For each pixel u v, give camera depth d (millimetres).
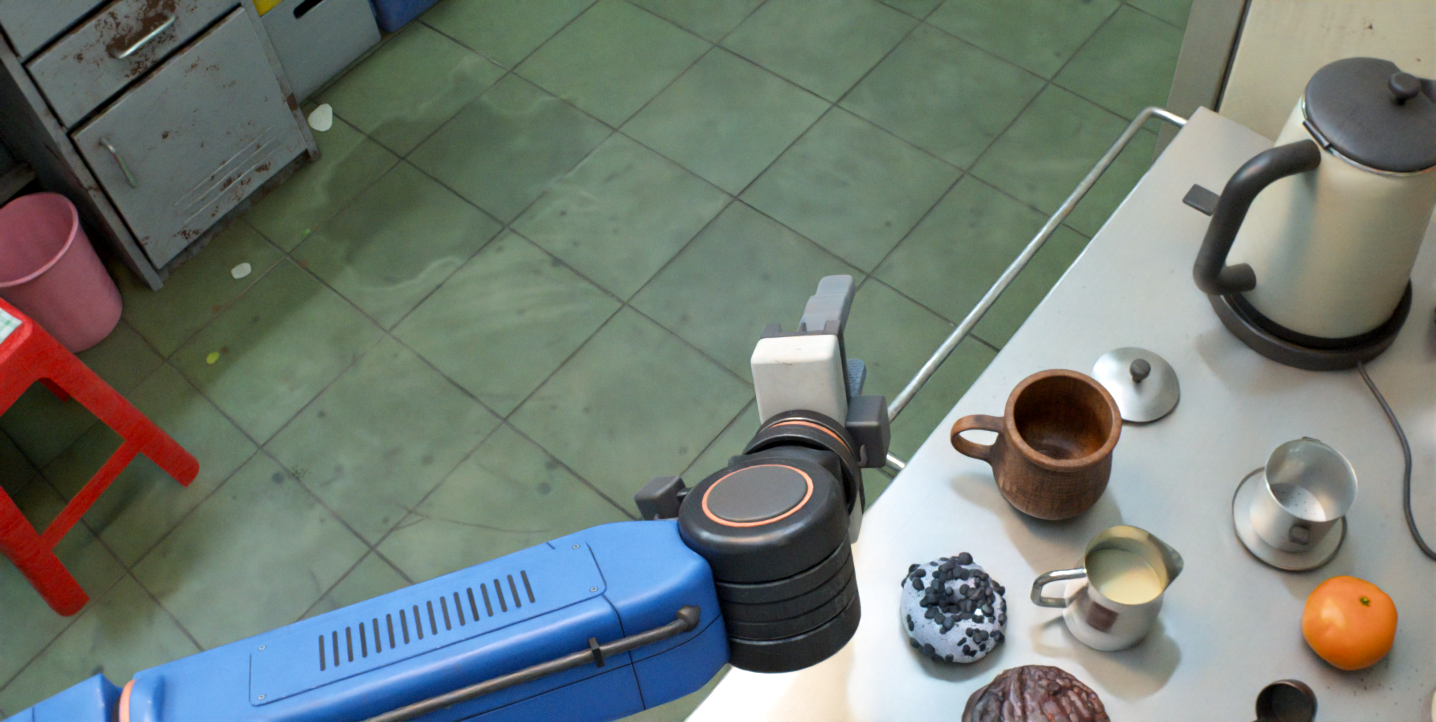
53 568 1913
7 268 2242
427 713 586
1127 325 1069
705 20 2628
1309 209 929
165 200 2243
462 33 2685
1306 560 924
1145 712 880
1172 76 2413
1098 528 966
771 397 737
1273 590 920
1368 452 975
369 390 2176
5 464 2165
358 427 2134
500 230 2353
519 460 2067
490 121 2520
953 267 2199
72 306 2200
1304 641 894
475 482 2051
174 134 2184
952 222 2256
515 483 2043
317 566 1991
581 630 593
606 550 640
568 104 2528
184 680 607
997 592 918
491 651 585
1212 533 952
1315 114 896
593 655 590
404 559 1984
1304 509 946
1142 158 2300
